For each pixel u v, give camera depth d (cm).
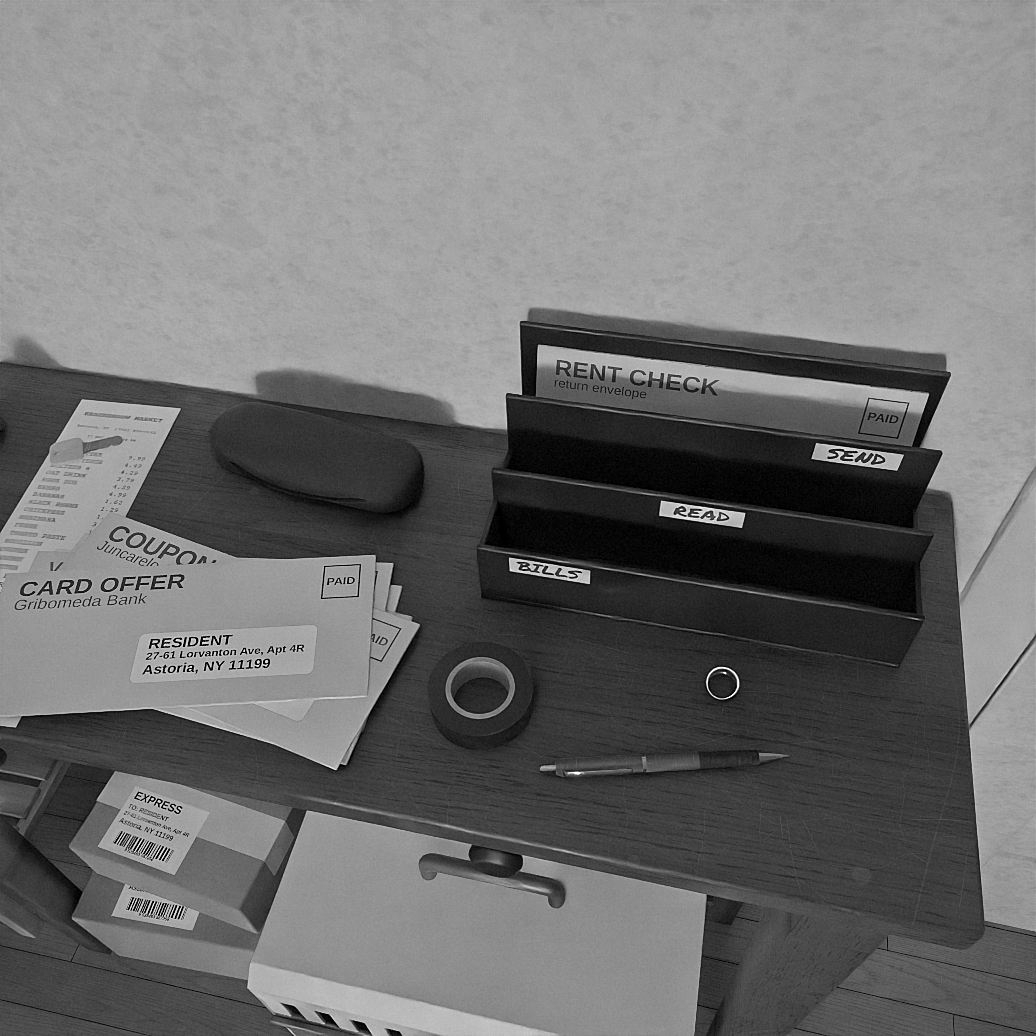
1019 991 120.9
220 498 68.8
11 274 71.2
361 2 50.0
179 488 69.5
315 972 98.8
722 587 56.4
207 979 124.1
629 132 52.2
